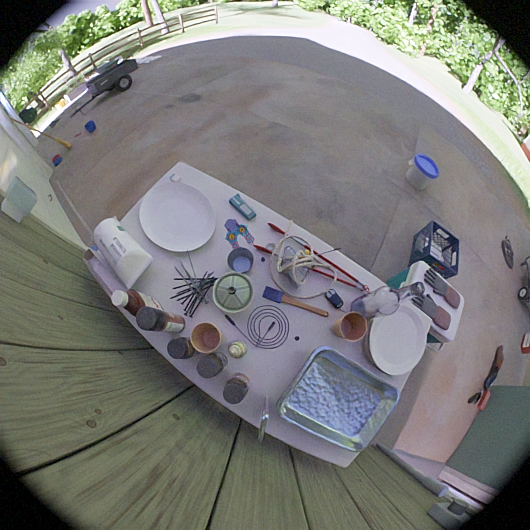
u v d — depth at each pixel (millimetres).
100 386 279
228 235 684
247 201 731
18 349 148
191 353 507
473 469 457
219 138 1880
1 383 76
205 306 609
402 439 979
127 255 535
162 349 562
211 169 1729
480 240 1542
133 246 559
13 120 824
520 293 1261
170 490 160
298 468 414
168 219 702
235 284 556
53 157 2083
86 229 1547
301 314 603
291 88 2309
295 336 582
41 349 205
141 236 687
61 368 221
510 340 1137
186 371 543
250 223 701
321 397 507
